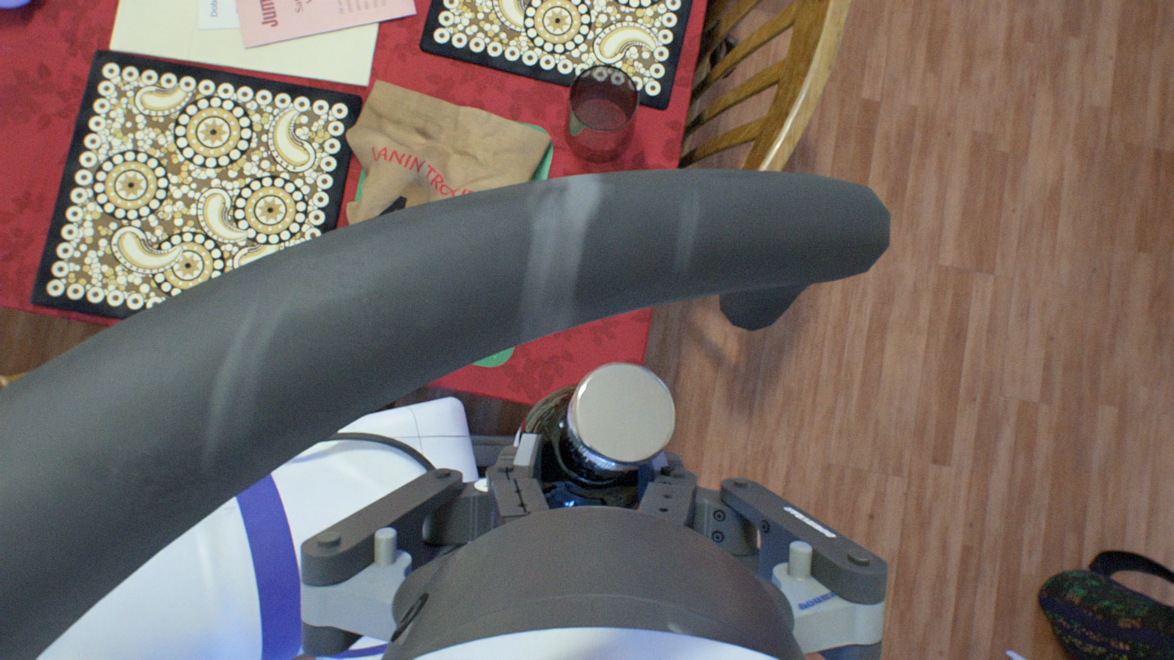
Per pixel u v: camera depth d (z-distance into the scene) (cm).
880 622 14.3
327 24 78.6
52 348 146.7
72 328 147.3
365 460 49.5
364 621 14.0
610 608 7.9
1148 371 155.7
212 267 75.5
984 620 148.6
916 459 151.6
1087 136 160.9
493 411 149.0
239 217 76.2
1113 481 152.8
